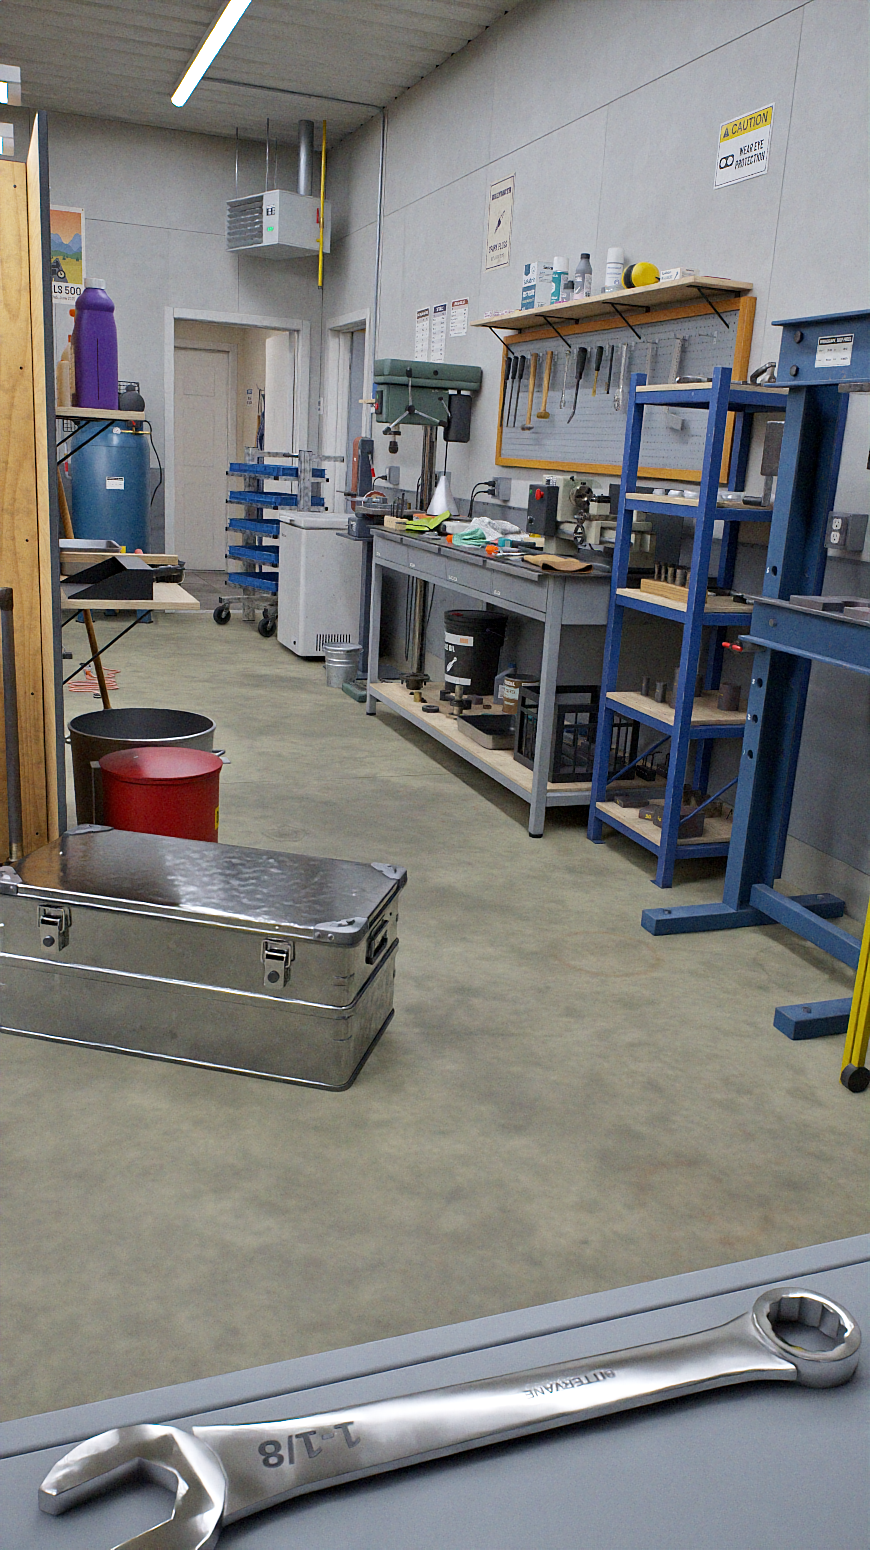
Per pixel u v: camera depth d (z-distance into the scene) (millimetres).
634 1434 449
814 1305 508
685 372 4155
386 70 6421
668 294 4048
